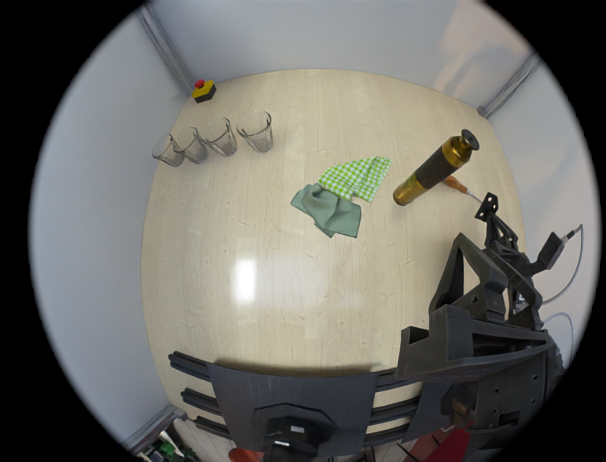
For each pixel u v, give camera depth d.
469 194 0.377
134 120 0.247
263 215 0.372
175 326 0.326
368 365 0.318
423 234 0.366
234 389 0.263
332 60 0.423
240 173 0.389
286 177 0.386
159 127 0.364
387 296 0.345
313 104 0.426
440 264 0.354
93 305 0.149
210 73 0.405
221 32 0.242
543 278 0.242
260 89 0.443
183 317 0.332
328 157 0.395
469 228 0.369
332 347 0.327
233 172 0.390
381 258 0.358
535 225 0.305
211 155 0.400
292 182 0.384
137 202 0.338
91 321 0.127
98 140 0.145
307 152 0.397
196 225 0.369
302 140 0.403
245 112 0.424
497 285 0.051
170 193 0.384
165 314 0.331
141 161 0.327
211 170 0.392
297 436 0.187
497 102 0.331
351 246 0.362
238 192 0.381
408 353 0.056
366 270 0.354
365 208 0.375
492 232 0.204
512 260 0.150
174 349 0.314
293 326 0.335
